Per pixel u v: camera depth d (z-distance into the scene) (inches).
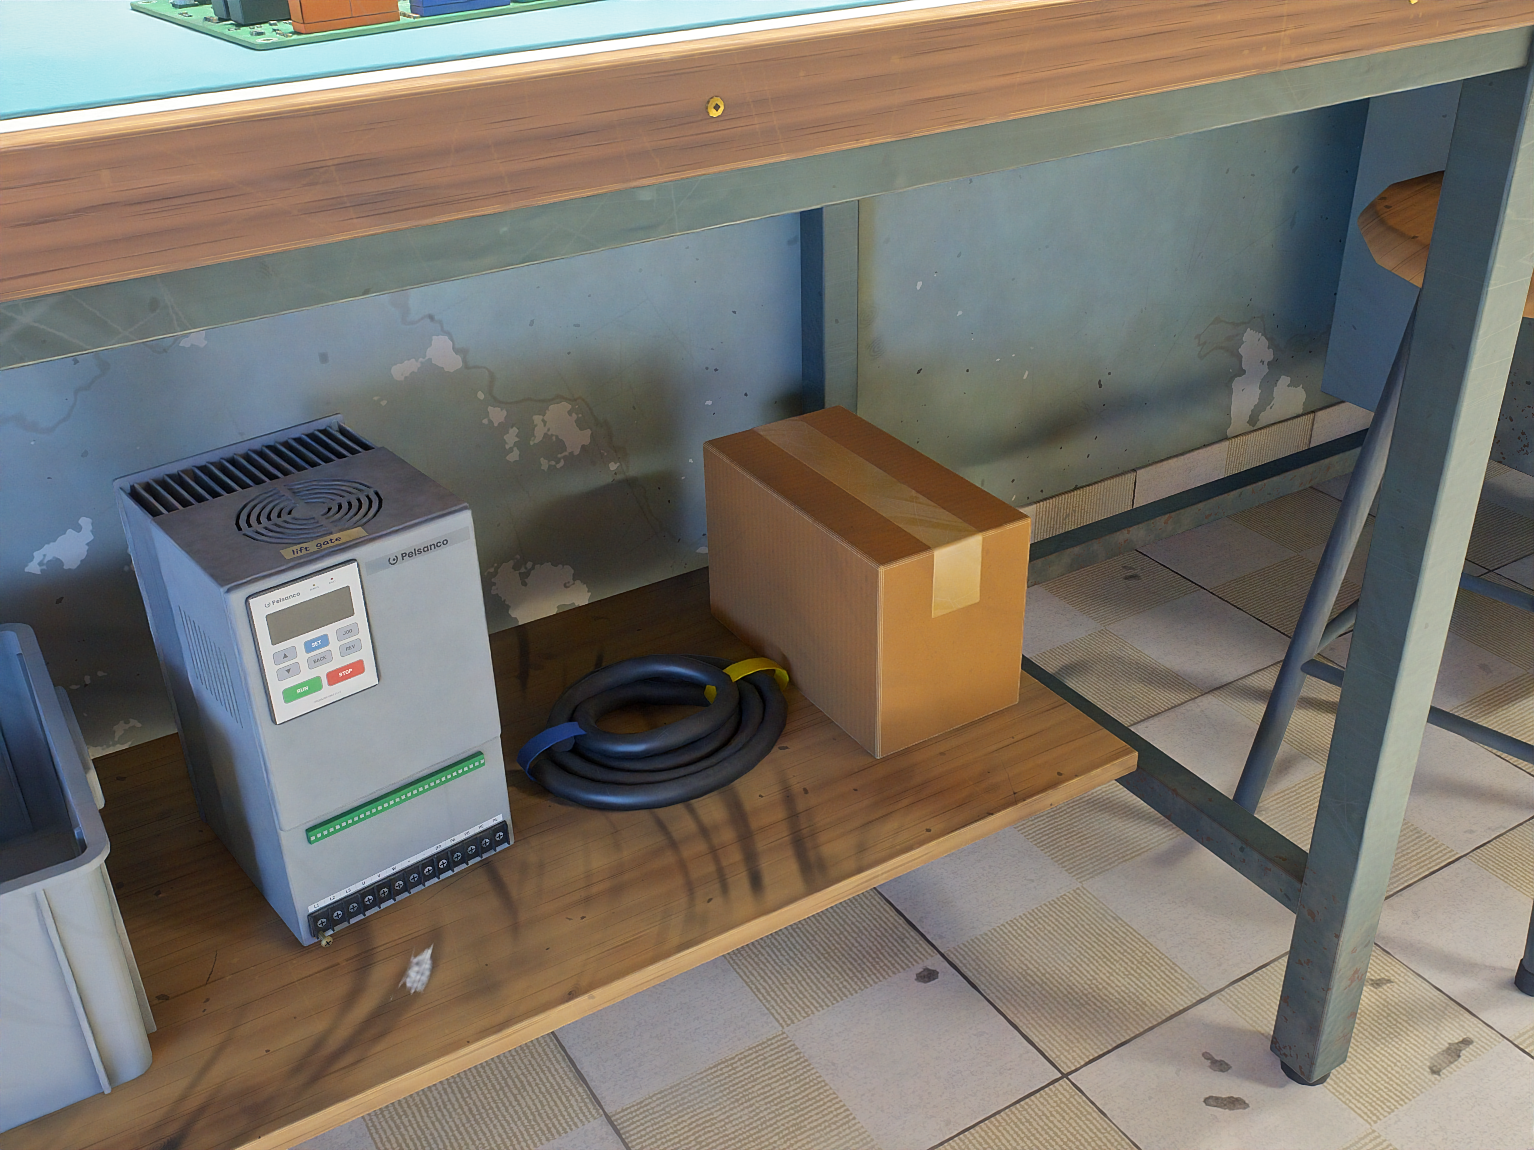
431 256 19.22
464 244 19.39
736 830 42.75
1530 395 59.80
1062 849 52.97
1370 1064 44.32
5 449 43.66
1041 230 61.11
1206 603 67.22
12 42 18.41
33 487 44.52
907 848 41.90
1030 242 61.07
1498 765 56.56
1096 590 68.43
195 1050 36.09
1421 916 49.65
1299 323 72.21
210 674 36.85
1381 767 37.54
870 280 57.60
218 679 36.33
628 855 41.92
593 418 53.67
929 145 22.59
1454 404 32.78
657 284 52.77
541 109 16.91
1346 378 67.28
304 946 39.08
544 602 55.87
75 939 32.78
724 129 18.22
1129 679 62.12
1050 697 48.13
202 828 43.37
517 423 52.14
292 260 18.32
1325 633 50.45
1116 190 62.36
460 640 37.96
